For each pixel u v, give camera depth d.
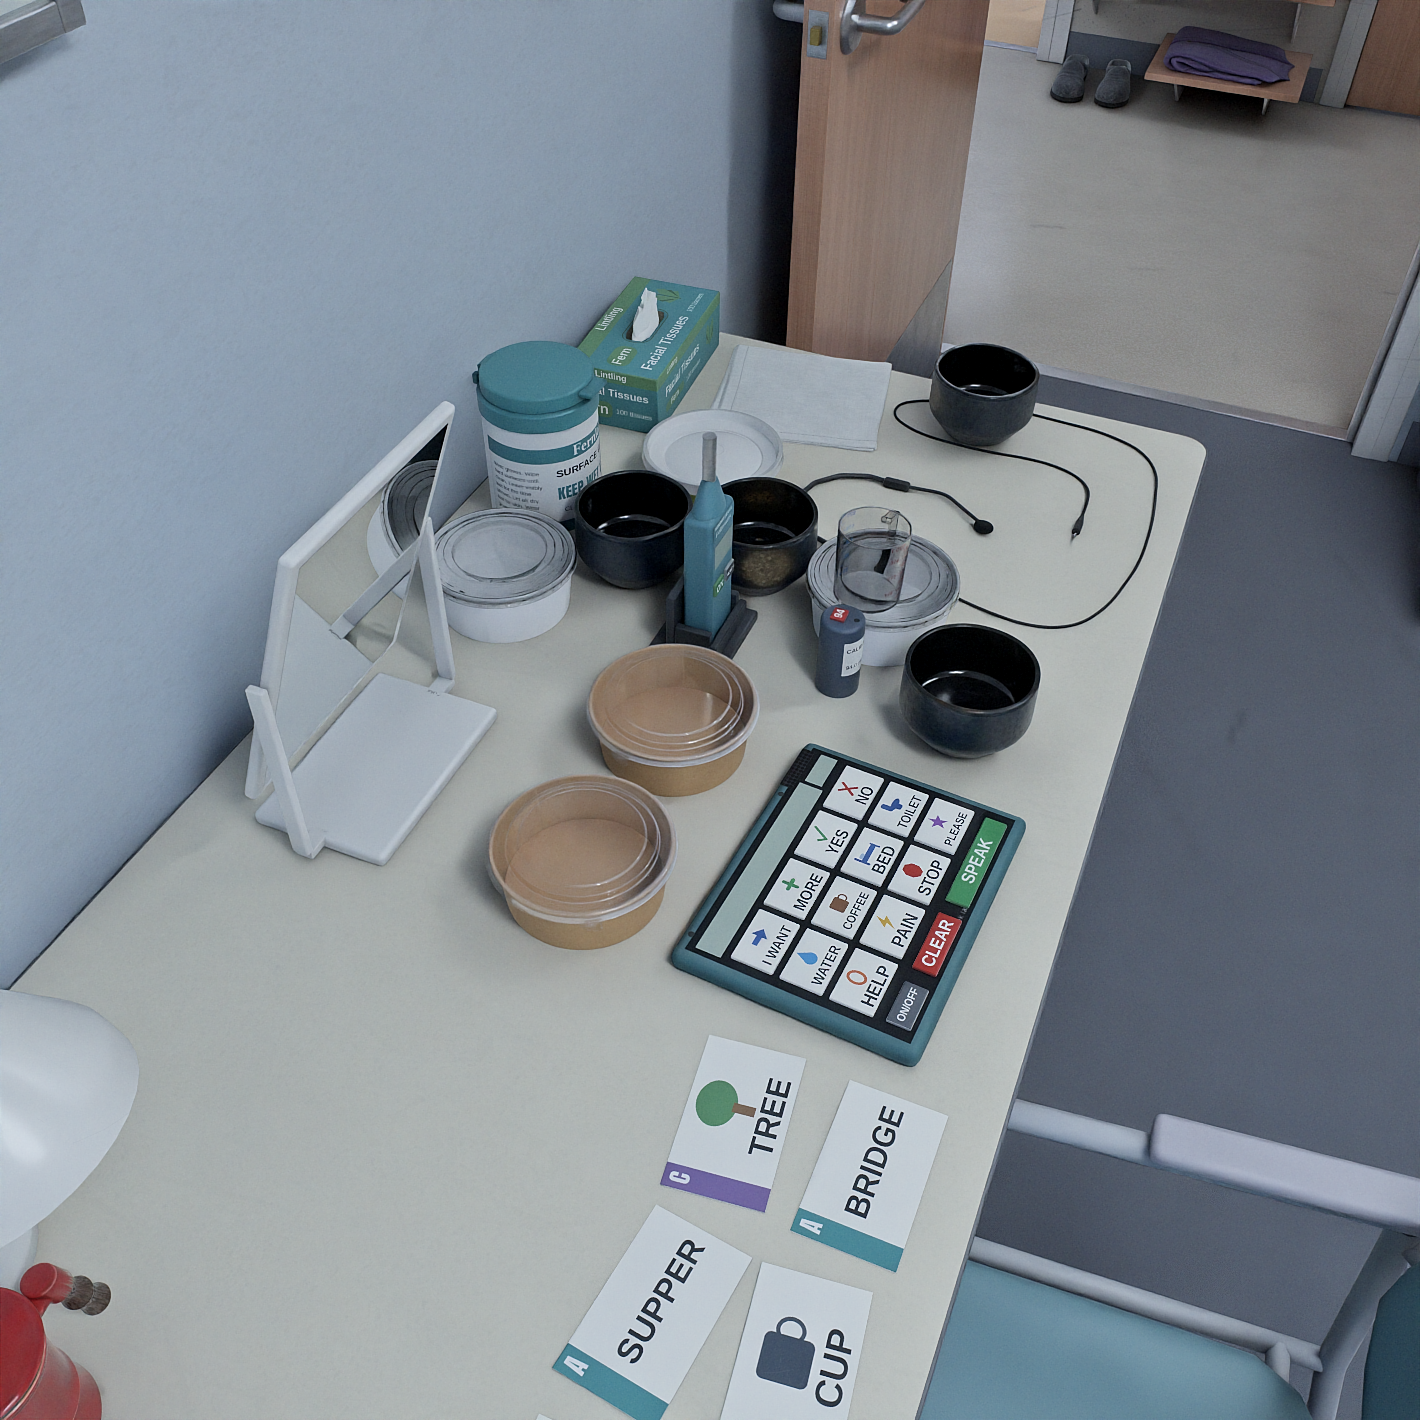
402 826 1.209
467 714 1.308
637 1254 0.955
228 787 1.257
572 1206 0.980
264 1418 0.878
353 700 1.339
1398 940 2.074
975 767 1.288
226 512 1.222
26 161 0.927
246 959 1.125
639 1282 0.941
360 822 1.211
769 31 2.083
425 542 1.228
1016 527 1.550
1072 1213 1.764
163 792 1.250
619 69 1.673
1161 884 2.143
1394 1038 1.954
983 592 1.468
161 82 1.016
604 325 1.702
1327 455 2.980
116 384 1.058
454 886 1.181
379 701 1.318
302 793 1.234
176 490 1.154
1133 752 2.343
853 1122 1.028
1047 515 1.566
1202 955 2.050
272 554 1.301
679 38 1.803
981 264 3.574
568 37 1.540
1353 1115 1.868
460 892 1.176
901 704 1.281
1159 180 3.949
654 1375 0.899
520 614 1.374
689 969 1.111
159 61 1.009
